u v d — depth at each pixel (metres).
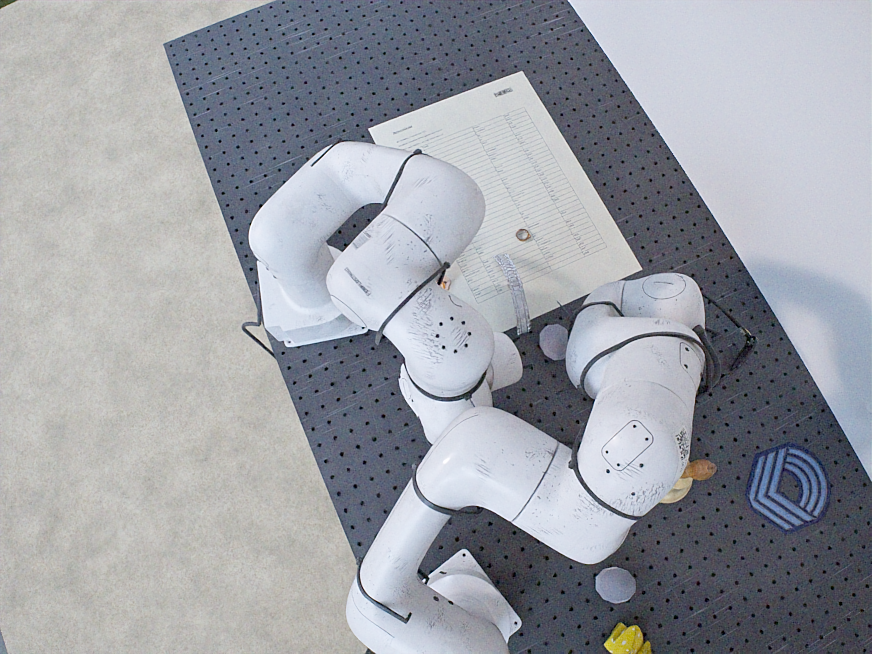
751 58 0.729
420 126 0.998
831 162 0.680
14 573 1.523
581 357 0.539
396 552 0.502
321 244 0.679
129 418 1.651
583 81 1.025
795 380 0.872
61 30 2.063
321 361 0.882
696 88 0.856
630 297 0.605
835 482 0.827
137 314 1.740
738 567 0.796
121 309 1.745
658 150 0.985
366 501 0.824
